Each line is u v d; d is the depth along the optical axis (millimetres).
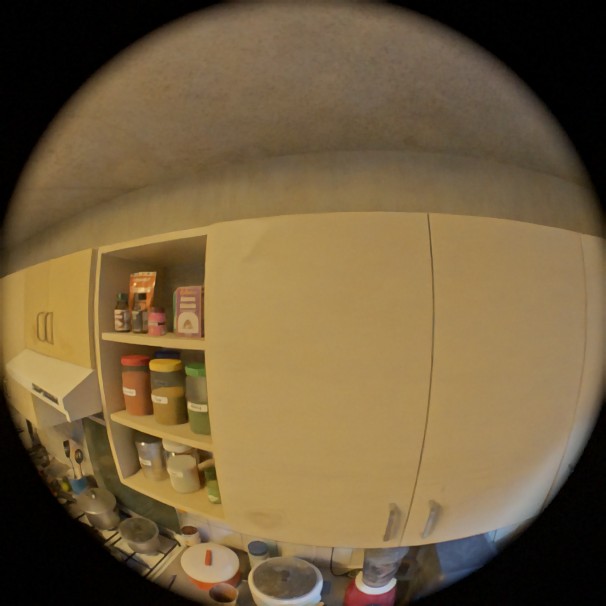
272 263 481
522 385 389
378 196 762
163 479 641
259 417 481
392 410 438
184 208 883
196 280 857
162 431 563
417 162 739
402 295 439
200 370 580
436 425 421
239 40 326
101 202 979
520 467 376
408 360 435
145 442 631
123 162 707
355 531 440
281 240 479
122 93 391
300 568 615
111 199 970
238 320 490
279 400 474
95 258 600
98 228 981
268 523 475
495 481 387
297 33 319
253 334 485
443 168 723
